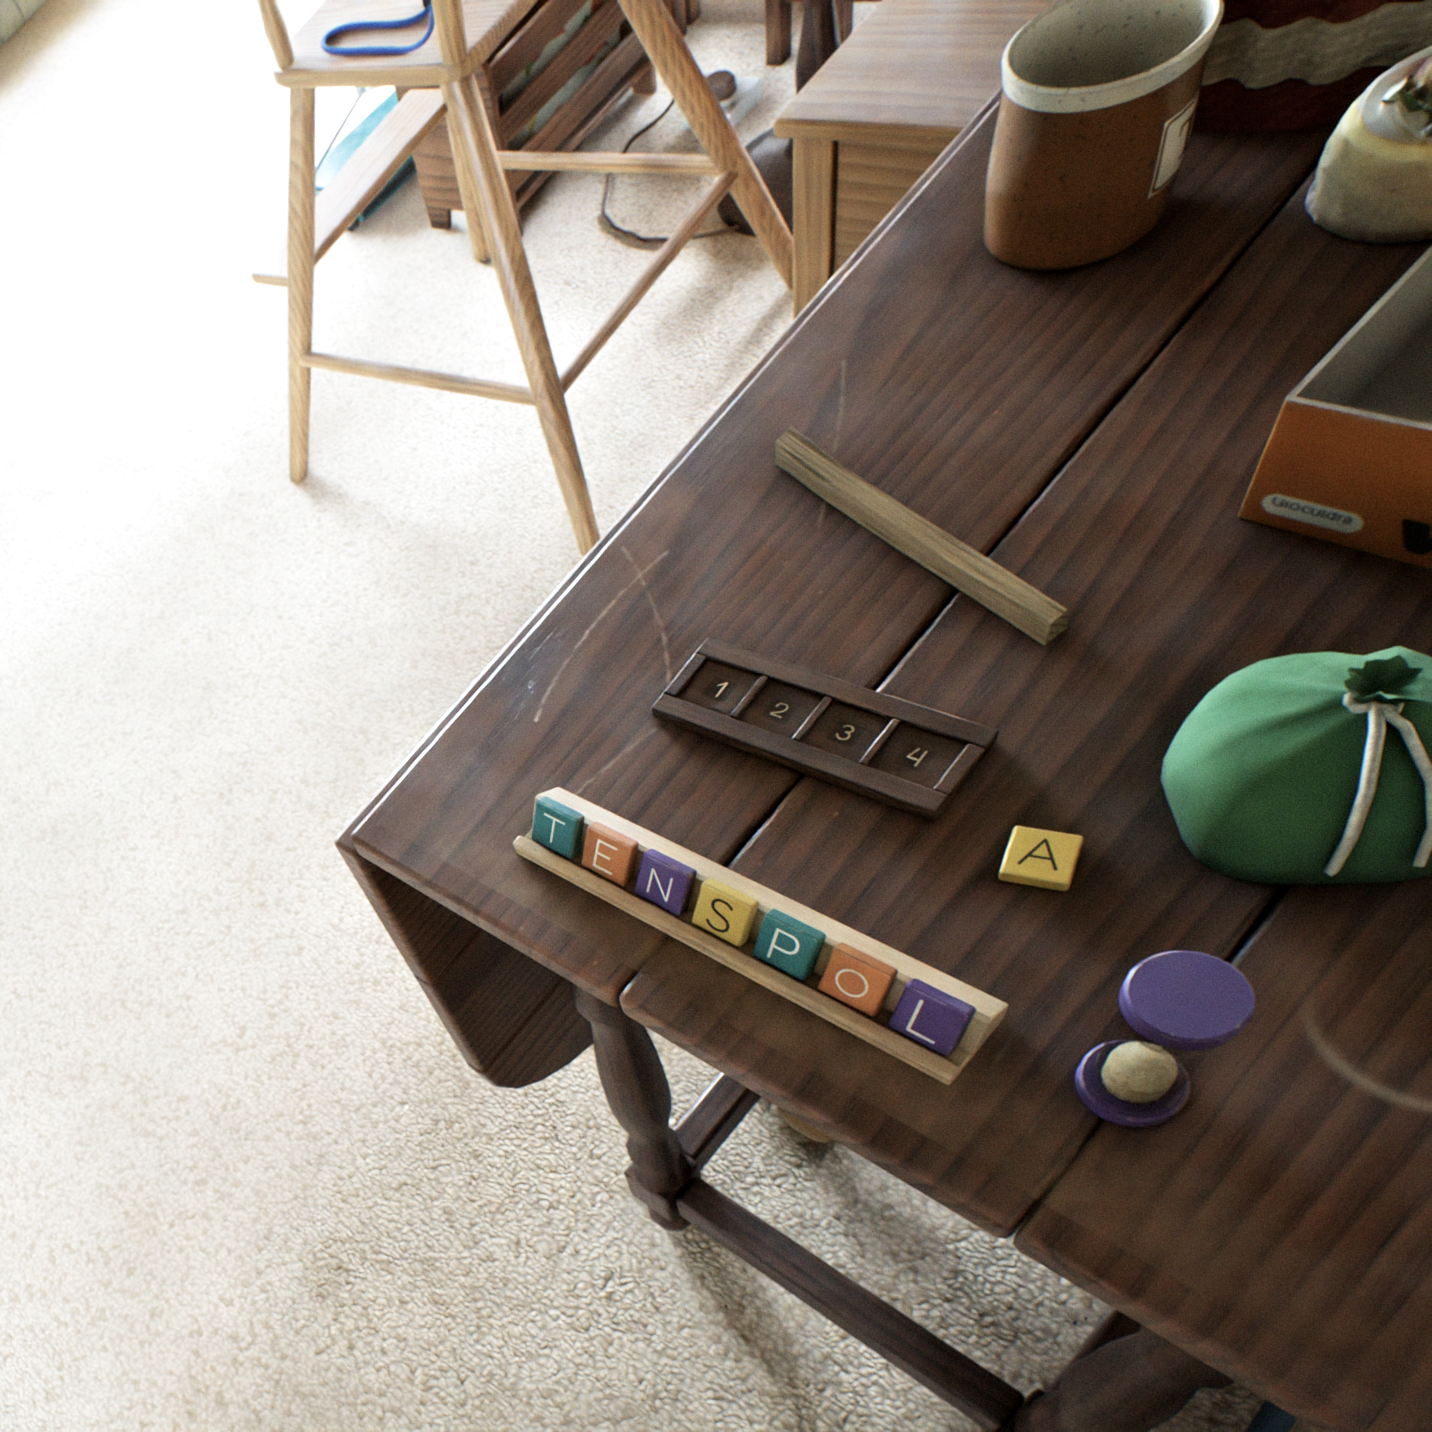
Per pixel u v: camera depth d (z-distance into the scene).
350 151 2.203
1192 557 0.499
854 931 0.473
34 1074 1.576
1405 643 0.450
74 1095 1.533
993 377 0.582
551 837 0.548
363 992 1.425
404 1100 1.338
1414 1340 0.359
